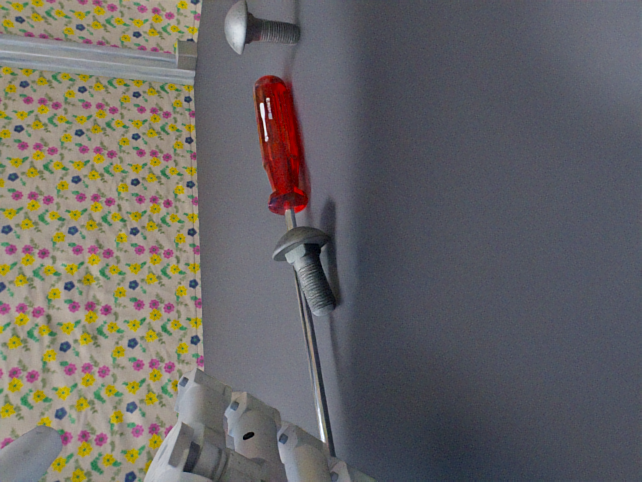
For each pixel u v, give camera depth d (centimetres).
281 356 36.3
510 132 13.9
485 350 14.8
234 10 30.9
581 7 11.7
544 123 12.7
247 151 48.8
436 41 17.4
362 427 22.9
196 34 94.9
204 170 82.6
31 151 86.7
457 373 16.1
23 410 71.4
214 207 70.7
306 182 31.1
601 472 11.0
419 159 18.4
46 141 88.2
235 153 55.1
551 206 12.5
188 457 12.3
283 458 17.0
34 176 85.1
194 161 95.1
